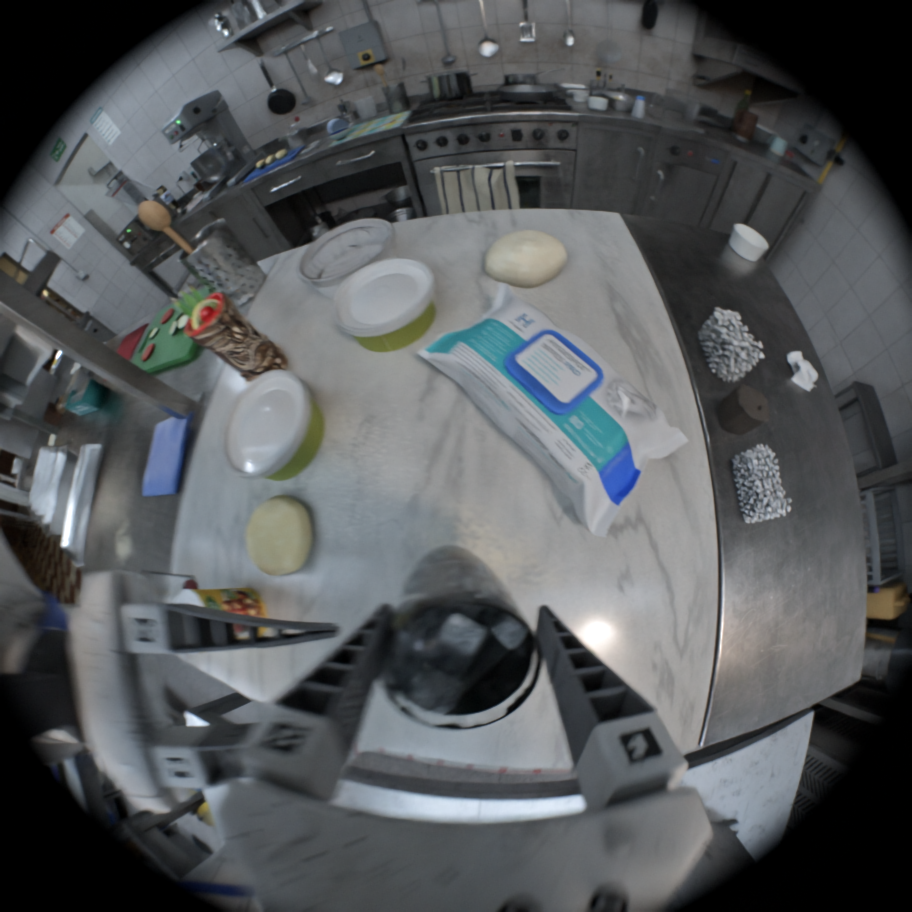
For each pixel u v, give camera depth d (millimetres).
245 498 389
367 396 403
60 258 172
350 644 111
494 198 1194
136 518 431
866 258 433
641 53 578
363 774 279
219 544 373
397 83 935
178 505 413
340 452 382
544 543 304
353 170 1132
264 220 1409
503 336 307
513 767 224
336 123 955
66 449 528
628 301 384
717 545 267
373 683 108
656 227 433
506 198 1207
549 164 1003
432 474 351
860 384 598
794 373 293
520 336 302
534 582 293
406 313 360
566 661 94
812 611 193
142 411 536
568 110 783
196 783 54
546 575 293
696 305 363
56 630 59
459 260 466
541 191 1196
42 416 696
